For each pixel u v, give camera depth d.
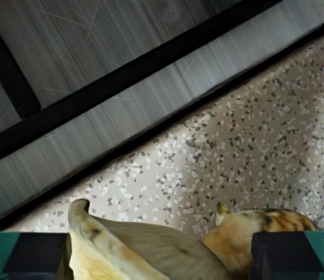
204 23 0.248
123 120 0.244
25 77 0.231
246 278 0.111
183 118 0.252
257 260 0.101
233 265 0.109
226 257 0.110
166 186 0.234
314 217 0.257
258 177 0.249
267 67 0.269
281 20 0.274
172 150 0.236
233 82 0.293
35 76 0.233
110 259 0.087
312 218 0.257
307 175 0.257
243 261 0.110
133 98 0.246
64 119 0.225
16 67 0.220
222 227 0.116
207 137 0.242
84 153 0.238
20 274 0.089
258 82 0.252
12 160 0.228
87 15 0.242
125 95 0.245
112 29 0.245
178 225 0.235
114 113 0.243
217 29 0.250
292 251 0.096
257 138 0.250
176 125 0.242
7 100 0.228
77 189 0.224
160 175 0.234
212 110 0.244
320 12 0.281
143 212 0.230
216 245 0.112
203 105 0.260
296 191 0.255
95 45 0.242
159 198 0.233
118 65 0.245
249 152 0.248
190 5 0.258
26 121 0.220
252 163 0.248
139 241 0.094
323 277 0.088
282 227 0.113
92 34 0.242
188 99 0.255
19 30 0.232
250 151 0.248
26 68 0.232
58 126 0.225
